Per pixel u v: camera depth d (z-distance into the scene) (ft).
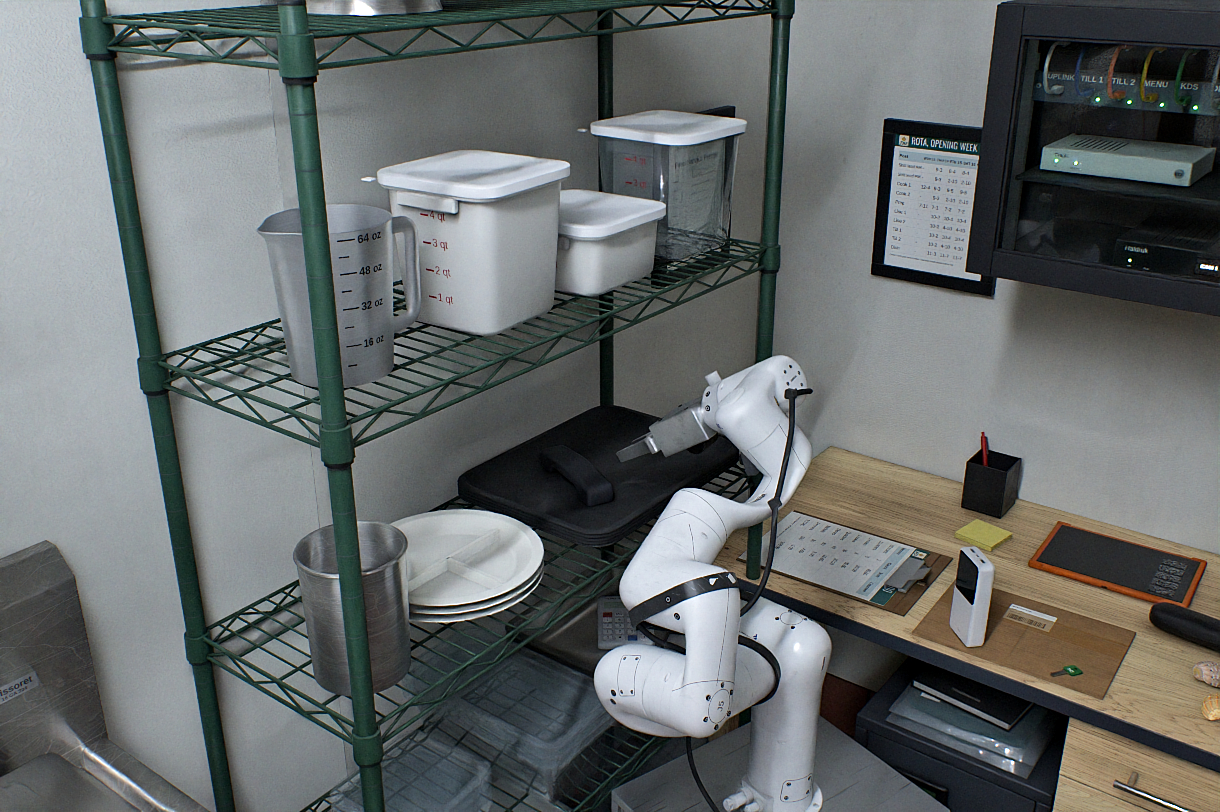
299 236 3.911
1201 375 6.712
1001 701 6.746
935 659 6.058
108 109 4.062
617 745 8.257
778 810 5.446
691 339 7.770
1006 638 6.121
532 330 6.399
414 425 5.825
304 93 3.418
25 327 4.117
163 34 4.274
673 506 4.602
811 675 5.134
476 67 5.589
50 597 4.237
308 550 4.571
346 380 4.150
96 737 4.536
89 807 3.841
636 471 6.196
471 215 4.425
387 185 4.563
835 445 8.386
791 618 5.210
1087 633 6.162
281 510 5.260
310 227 3.568
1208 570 6.778
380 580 4.364
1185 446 6.890
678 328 7.606
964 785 6.696
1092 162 5.850
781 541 7.077
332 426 3.826
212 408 4.831
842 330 8.058
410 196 4.505
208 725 5.082
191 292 4.622
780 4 5.467
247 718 5.389
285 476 5.232
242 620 5.034
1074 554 6.874
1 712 4.188
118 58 4.159
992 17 6.802
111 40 3.992
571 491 5.982
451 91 5.495
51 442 4.296
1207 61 5.345
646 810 5.549
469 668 6.658
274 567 5.305
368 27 3.590
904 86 7.252
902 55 7.199
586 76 6.261
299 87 3.406
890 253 7.607
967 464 7.381
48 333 4.190
